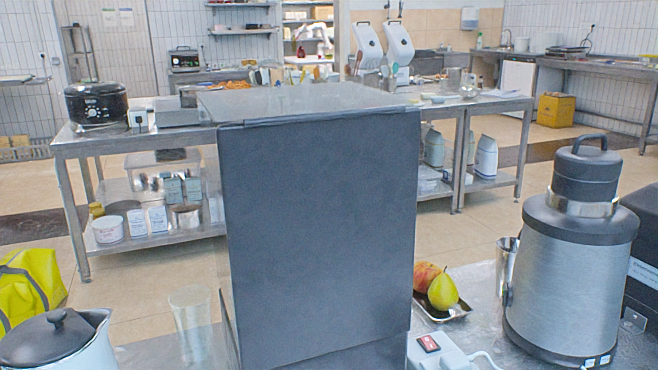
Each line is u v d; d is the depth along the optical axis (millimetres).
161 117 2666
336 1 7139
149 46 8744
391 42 3942
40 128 5595
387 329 684
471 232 3242
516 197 3705
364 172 586
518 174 3647
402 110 569
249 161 528
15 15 5161
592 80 6030
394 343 698
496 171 3857
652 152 4964
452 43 7207
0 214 3713
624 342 887
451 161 4142
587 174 745
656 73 4583
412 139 596
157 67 5837
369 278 642
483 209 3617
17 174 4679
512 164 4669
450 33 7140
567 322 793
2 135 5479
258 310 595
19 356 560
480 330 929
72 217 2568
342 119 552
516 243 1041
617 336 904
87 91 2692
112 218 2801
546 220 777
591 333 791
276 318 609
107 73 8639
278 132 529
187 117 2716
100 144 2495
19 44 5258
